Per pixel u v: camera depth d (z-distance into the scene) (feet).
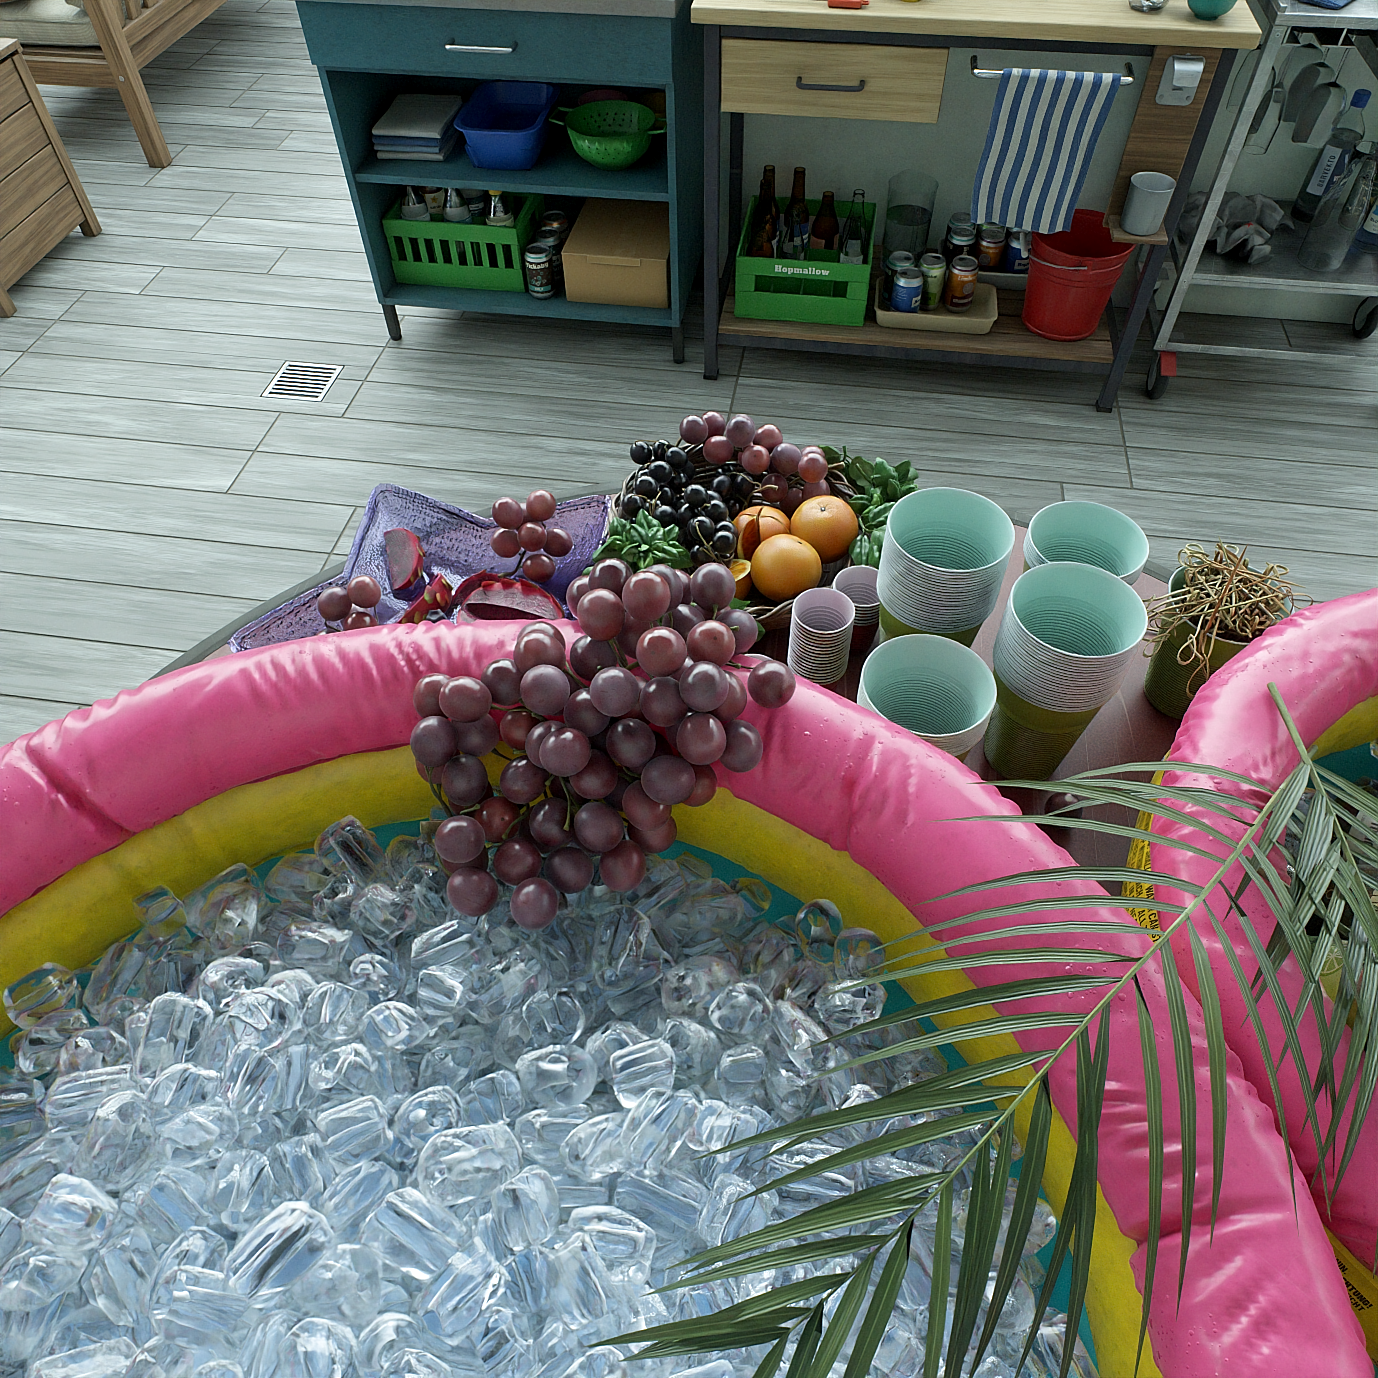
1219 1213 1.515
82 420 8.017
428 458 7.681
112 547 7.091
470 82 8.301
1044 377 8.273
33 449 7.791
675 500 3.394
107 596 6.788
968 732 2.381
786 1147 1.641
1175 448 7.681
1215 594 2.731
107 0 9.719
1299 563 6.891
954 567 2.864
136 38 10.374
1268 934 1.871
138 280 9.355
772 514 3.239
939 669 2.613
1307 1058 1.732
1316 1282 1.445
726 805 2.261
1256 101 6.428
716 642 1.944
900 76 6.433
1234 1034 1.797
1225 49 6.050
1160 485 7.412
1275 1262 1.456
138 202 10.317
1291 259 7.482
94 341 8.722
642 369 8.391
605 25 6.518
